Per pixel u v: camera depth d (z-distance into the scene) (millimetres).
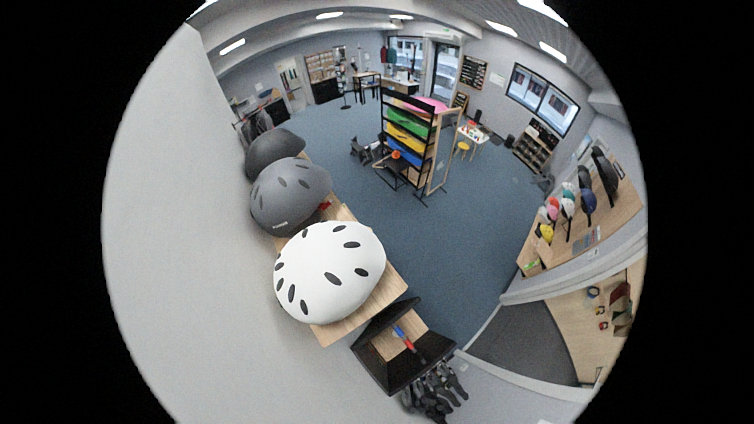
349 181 2659
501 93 2445
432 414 397
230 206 306
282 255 264
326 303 242
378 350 801
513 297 1348
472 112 3625
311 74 3772
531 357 1082
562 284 679
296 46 2650
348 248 272
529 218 2138
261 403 85
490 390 537
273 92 3327
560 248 957
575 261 628
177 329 52
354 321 377
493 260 1878
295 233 450
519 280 1473
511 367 1114
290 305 238
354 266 266
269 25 607
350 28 2428
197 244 147
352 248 277
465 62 2568
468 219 2204
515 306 1526
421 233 2145
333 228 292
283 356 198
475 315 1577
